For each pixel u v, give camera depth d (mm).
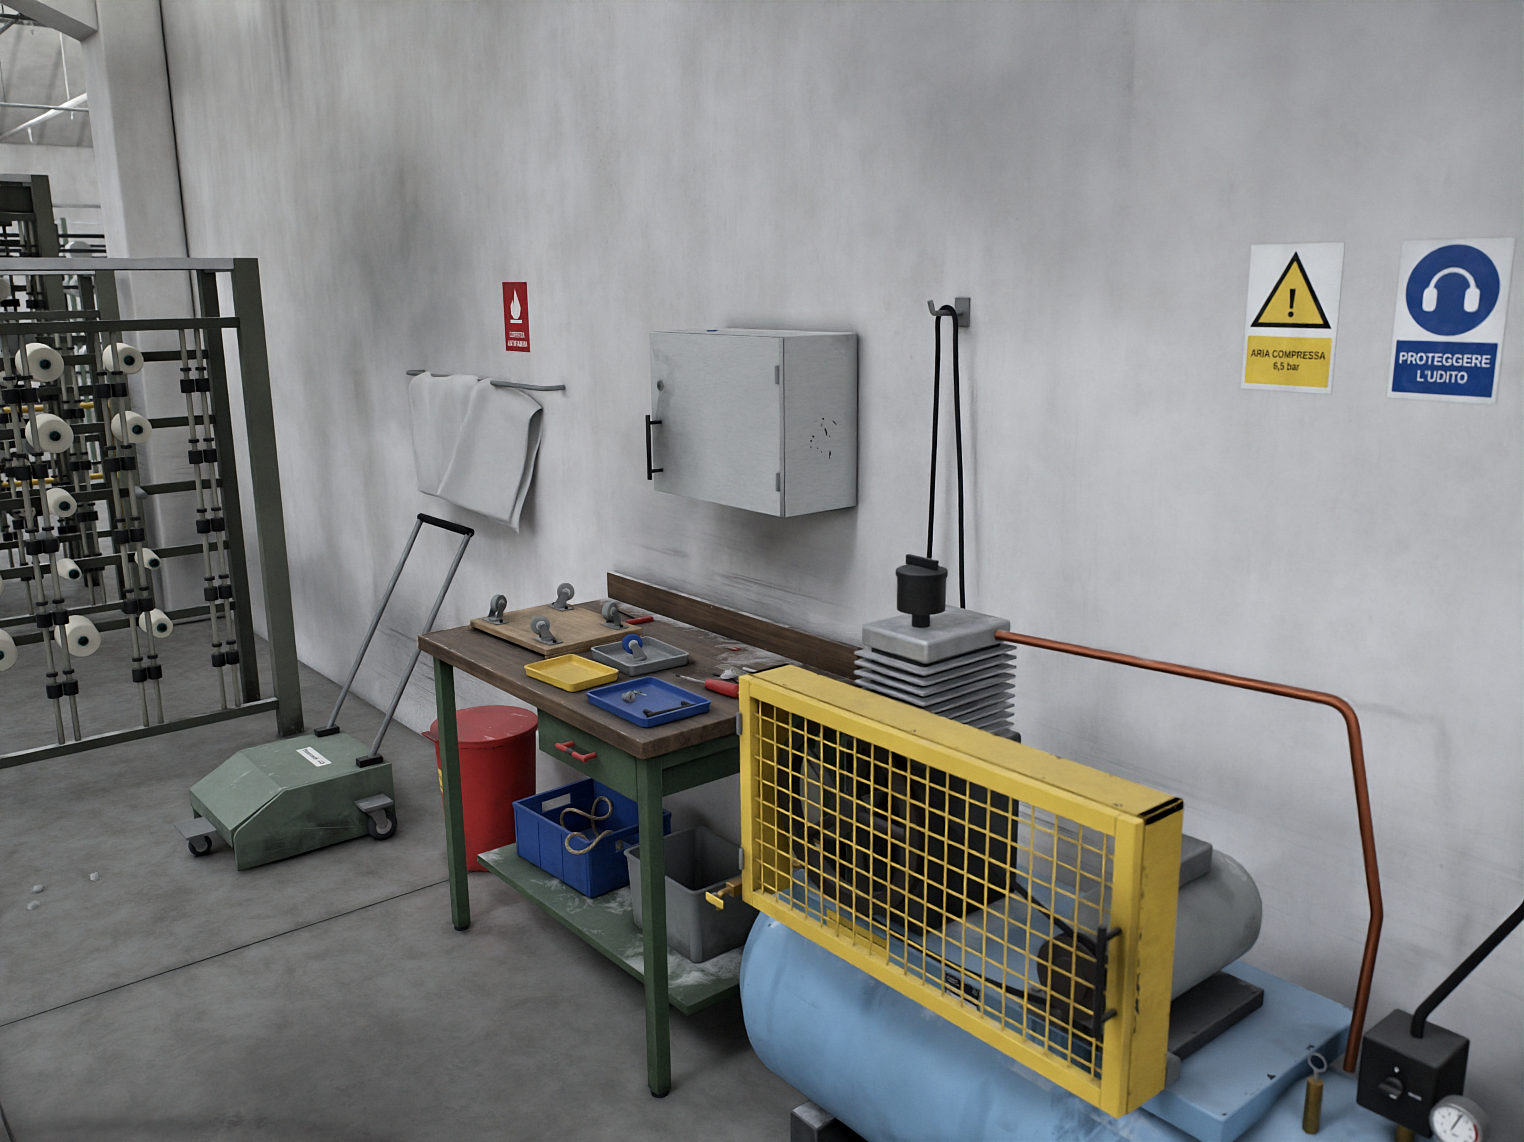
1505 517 1887
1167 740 2408
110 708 5594
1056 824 1734
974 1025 1908
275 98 5397
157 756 5019
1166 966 1734
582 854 3384
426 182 4431
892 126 2710
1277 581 2185
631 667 3072
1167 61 2196
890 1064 2193
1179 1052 1840
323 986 3366
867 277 2836
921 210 2683
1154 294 2284
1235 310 2168
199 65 6082
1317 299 2055
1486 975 2011
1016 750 1870
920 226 2692
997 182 2517
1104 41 2285
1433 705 2011
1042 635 2605
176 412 6756
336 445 5462
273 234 5661
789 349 2759
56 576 4599
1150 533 2367
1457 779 2000
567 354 3878
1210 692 2320
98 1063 3044
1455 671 1977
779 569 3238
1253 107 2089
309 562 5951
